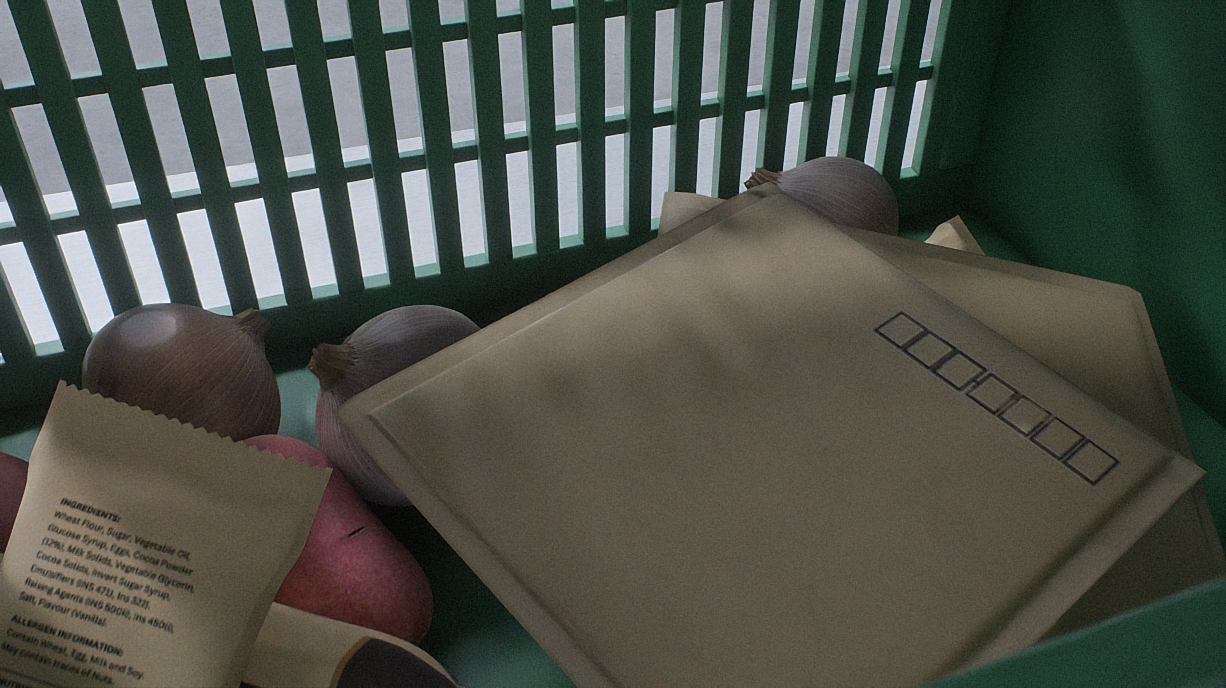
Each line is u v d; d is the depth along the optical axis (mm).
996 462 354
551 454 348
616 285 406
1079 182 533
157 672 280
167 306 428
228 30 428
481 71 475
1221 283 466
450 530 331
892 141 579
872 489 344
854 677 298
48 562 283
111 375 408
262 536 294
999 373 383
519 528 328
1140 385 423
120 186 668
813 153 565
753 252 422
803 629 308
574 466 345
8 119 418
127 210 461
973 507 341
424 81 469
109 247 462
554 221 534
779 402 368
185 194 467
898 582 320
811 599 315
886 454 354
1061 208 550
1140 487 353
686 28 498
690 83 515
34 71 412
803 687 296
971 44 560
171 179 674
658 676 296
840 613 312
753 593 315
